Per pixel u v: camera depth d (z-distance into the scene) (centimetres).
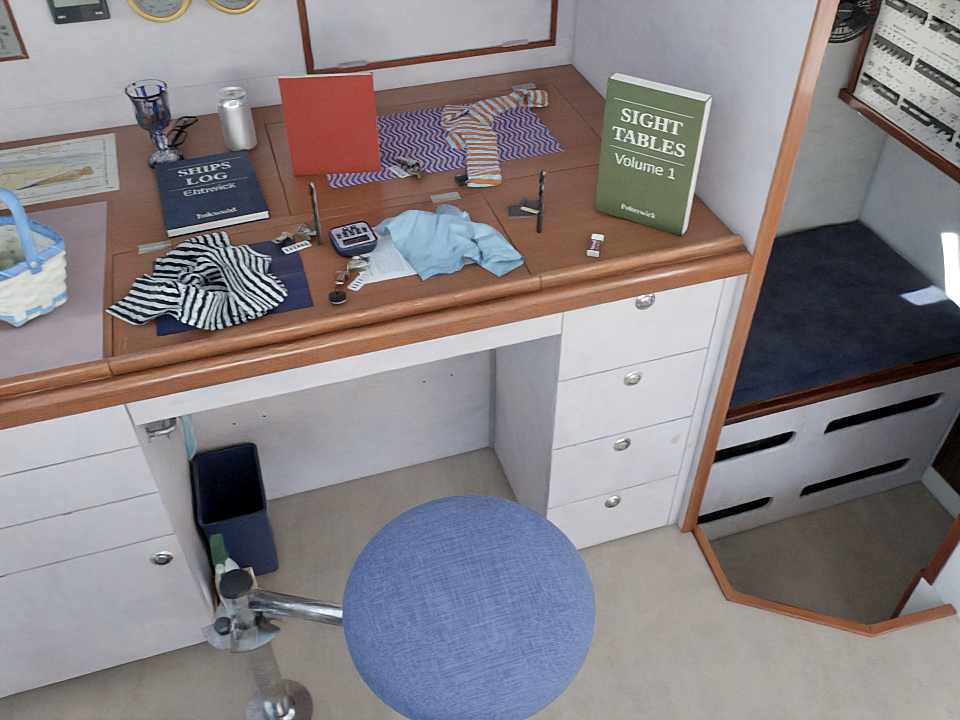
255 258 149.2
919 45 213.3
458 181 173.9
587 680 184.7
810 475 253.3
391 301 146.5
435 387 213.3
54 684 183.9
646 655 189.0
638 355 169.4
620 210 164.6
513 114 197.7
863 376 231.8
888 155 261.3
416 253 156.6
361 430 214.9
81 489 146.6
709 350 175.4
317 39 194.6
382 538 140.0
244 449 203.3
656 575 204.2
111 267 153.7
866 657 188.7
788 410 227.5
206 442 201.3
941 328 235.0
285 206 168.8
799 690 183.1
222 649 147.6
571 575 134.7
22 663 171.3
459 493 222.5
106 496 149.4
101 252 157.0
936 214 248.0
